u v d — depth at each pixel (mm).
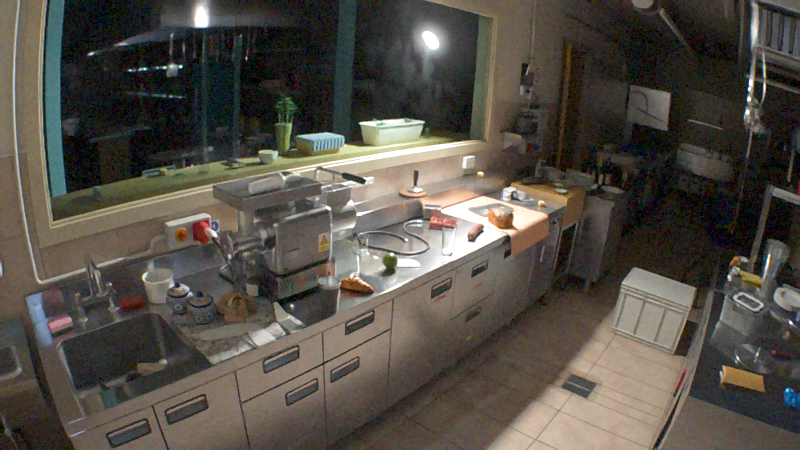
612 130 6324
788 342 1506
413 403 2537
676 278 4290
